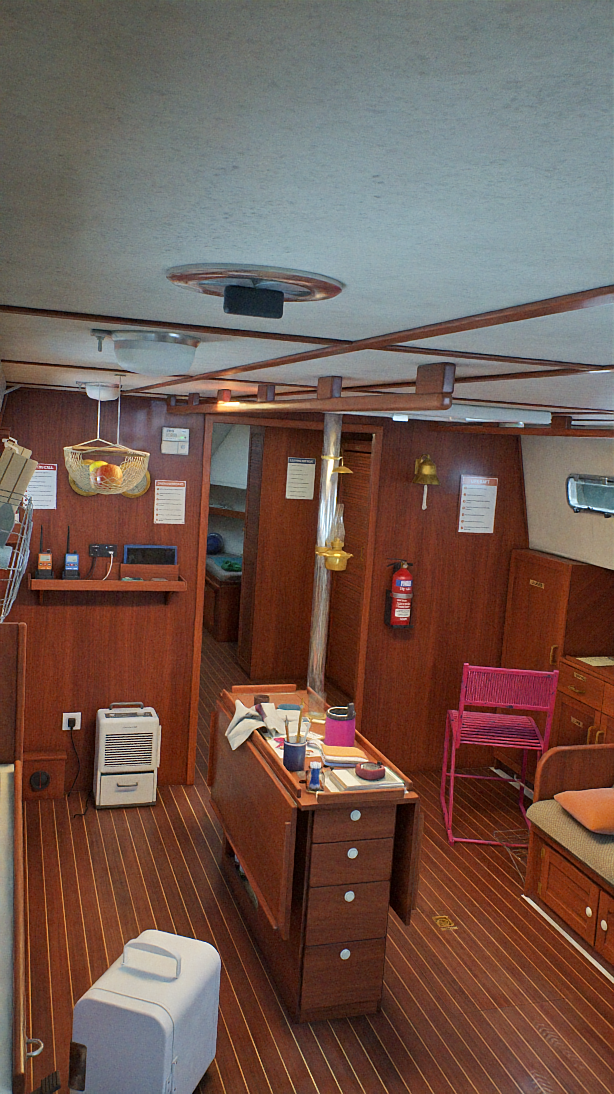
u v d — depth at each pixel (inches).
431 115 14.17
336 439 151.81
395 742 197.43
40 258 29.27
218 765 144.03
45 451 166.92
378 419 185.74
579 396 83.48
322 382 78.47
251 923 132.57
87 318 43.64
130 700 178.30
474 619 199.08
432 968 125.96
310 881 109.36
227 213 21.43
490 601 199.66
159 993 92.18
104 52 12.61
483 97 13.31
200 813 171.00
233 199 20.09
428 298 32.09
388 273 27.77
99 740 168.12
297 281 28.63
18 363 85.66
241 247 25.29
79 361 80.22
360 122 14.68
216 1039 108.59
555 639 182.07
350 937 112.09
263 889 117.53
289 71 12.82
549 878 141.06
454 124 14.50
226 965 123.45
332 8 10.87
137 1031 89.51
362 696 192.95
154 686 179.37
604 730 166.26
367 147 15.91
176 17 11.39
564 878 137.27
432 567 194.20
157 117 15.09
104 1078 91.23
